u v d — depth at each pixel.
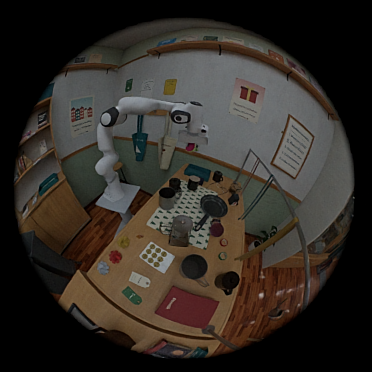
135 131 1.206
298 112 0.336
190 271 0.352
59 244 0.475
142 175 1.653
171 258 0.390
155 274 0.318
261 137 0.712
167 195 0.651
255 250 0.266
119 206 0.710
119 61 0.456
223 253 0.428
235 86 0.526
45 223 0.314
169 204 0.573
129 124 1.168
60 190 0.565
